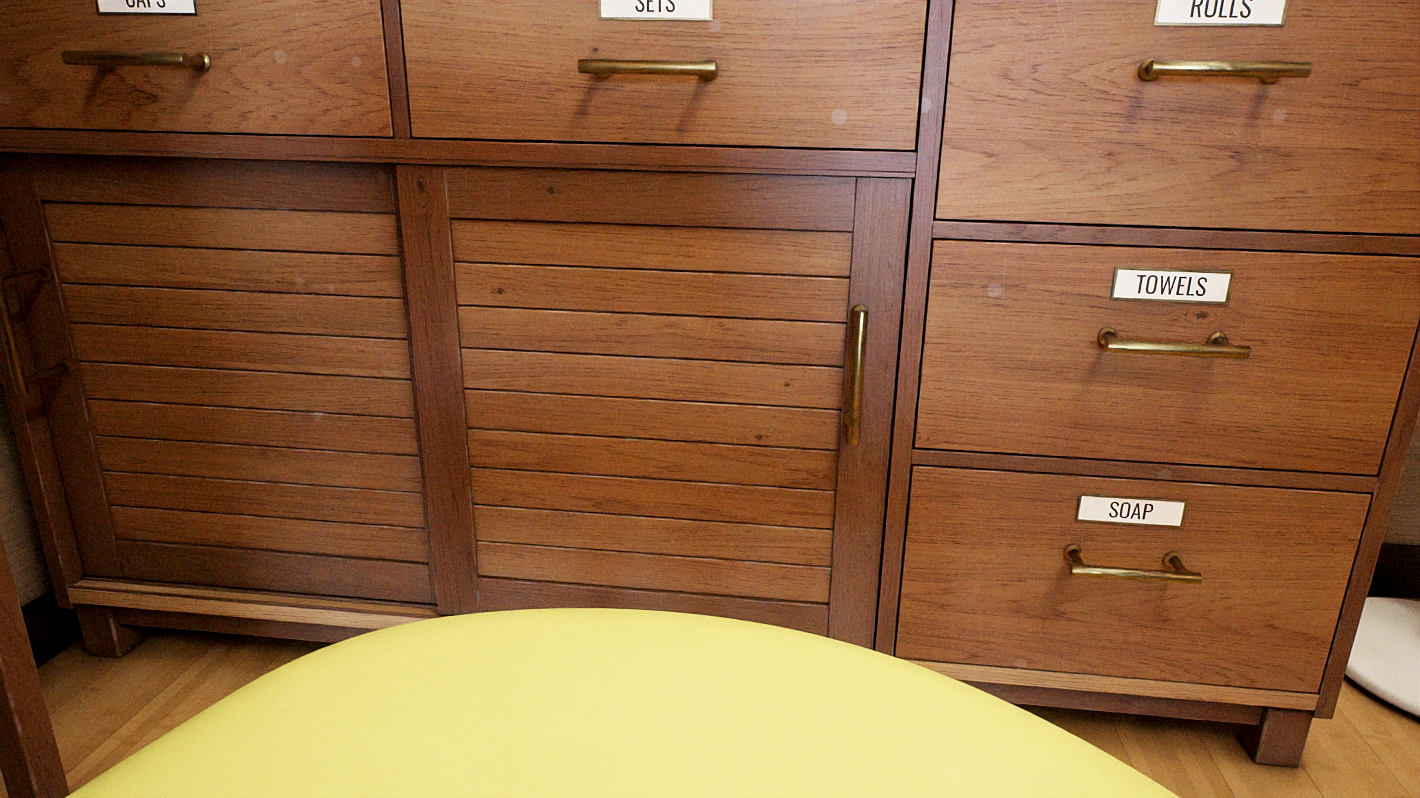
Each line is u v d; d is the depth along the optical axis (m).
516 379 0.964
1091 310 0.859
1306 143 0.792
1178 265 0.837
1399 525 1.333
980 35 0.795
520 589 1.042
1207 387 0.869
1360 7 0.754
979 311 0.872
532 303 0.935
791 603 1.006
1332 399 0.859
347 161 0.901
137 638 1.180
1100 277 0.849
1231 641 0.950
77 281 1.012
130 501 1.098
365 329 0.989
